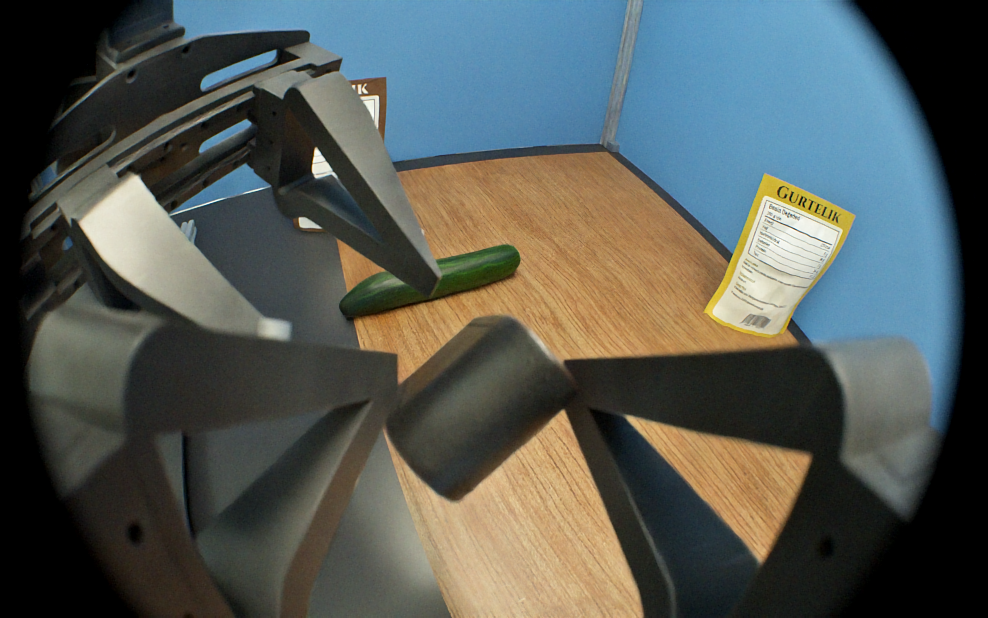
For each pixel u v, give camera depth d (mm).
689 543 51
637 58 635
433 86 593
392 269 131
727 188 549
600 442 75
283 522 52
